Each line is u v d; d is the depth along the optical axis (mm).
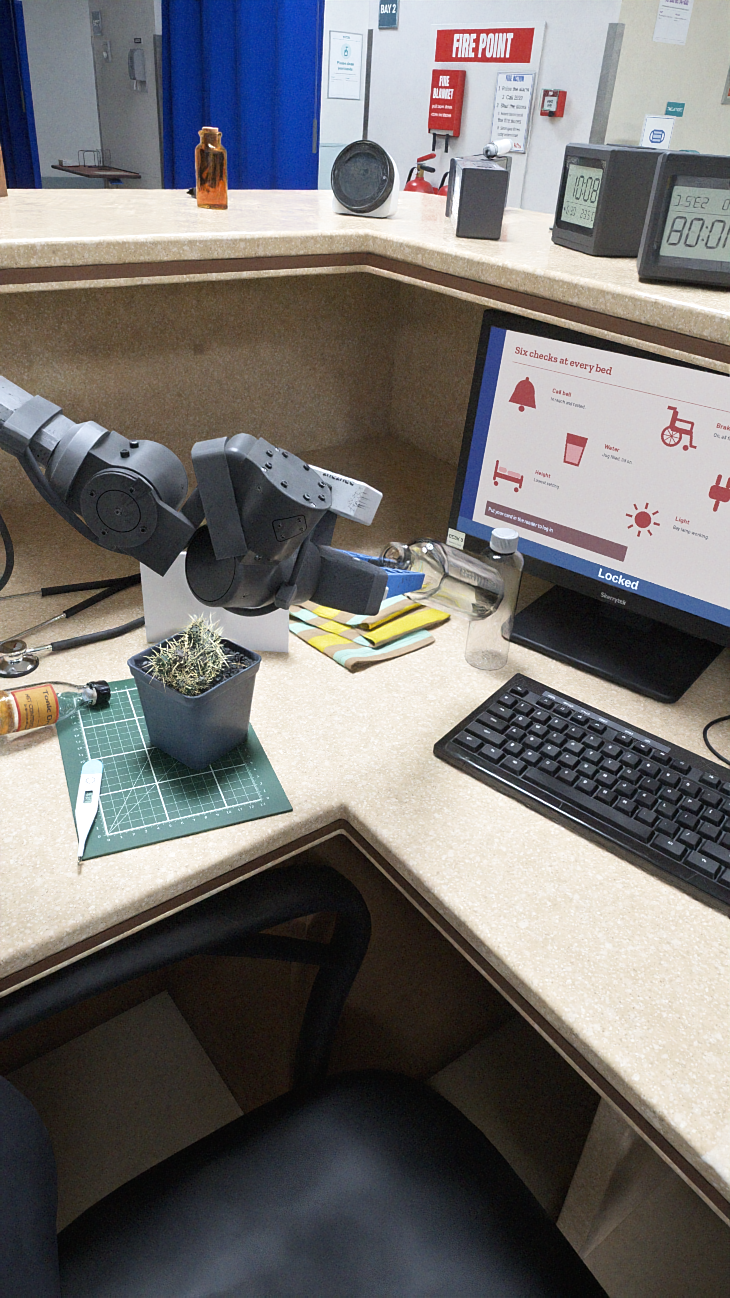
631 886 699
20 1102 599
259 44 5052
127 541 559
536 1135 1308
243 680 769
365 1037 1174
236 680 760
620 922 667
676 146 3708
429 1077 1372
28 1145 582
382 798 770
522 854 722
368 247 991
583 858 722
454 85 3846
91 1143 1260
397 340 1531
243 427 1426
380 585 629
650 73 3434
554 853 725
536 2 3471
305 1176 783
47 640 956
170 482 564
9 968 615
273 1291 704
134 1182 779
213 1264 720
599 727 834
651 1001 608
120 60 6263
